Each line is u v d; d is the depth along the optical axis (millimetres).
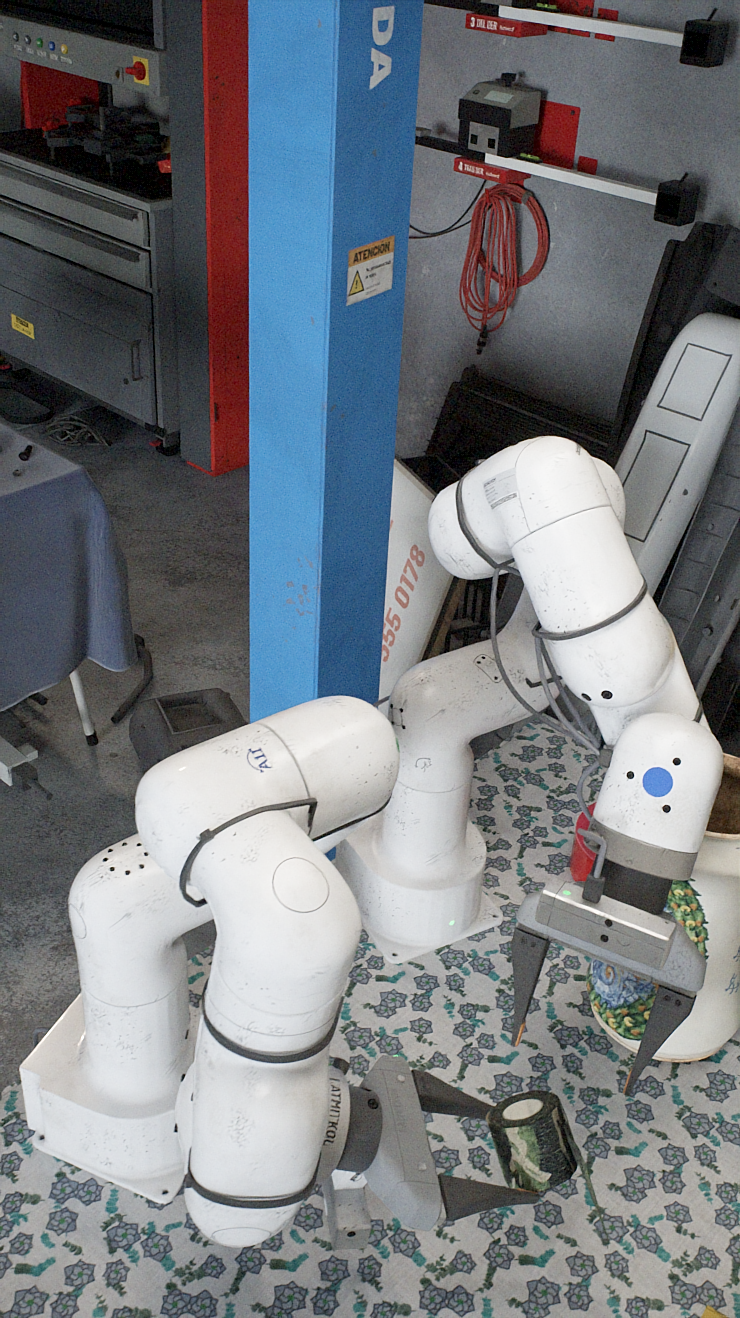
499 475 923
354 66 1486
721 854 1004
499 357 3845
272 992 704
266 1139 740
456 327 3919
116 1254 963
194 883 738
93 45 3655
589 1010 1182
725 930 1058
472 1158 1046
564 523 899
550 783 1456
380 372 1763
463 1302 945
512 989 1199
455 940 1244
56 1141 1022
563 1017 1174
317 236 1578
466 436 3766
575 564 896
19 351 4450
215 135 3522
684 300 3127
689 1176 1042
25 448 2534
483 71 3516
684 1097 1106
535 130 3464
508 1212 1007
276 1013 718
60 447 4220
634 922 853
